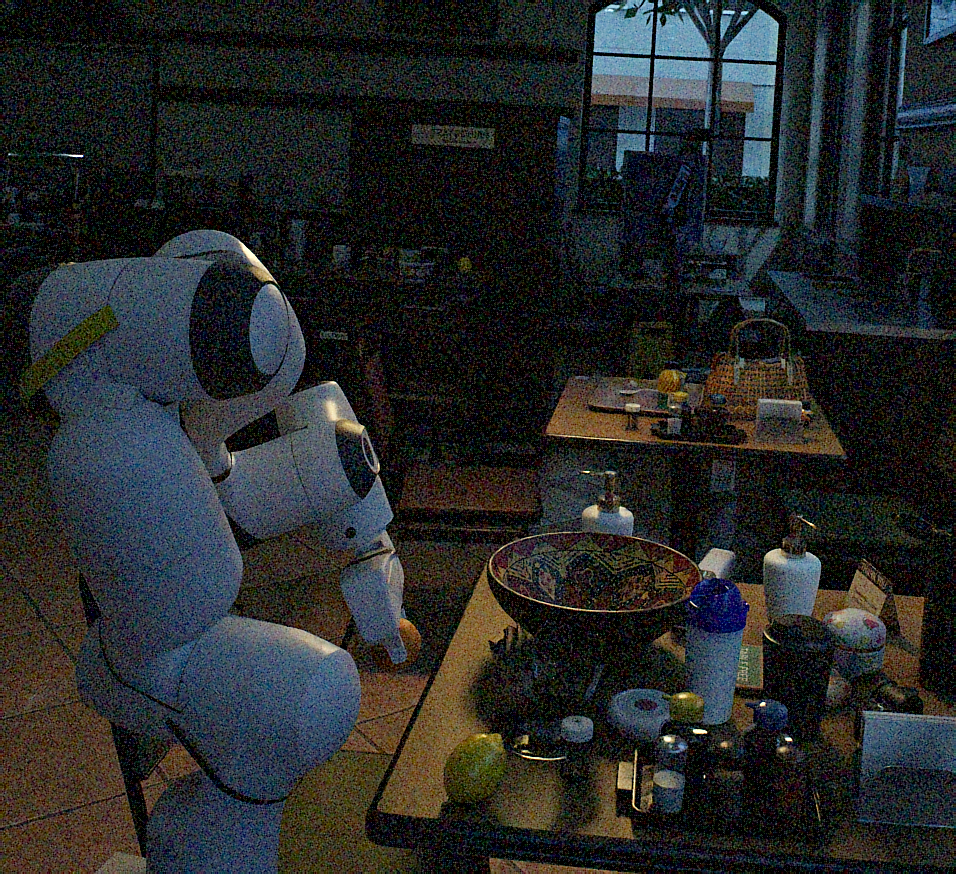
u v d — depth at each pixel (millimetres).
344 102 8650
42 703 2671
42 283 828
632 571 1653
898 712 1326
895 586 3524
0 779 2342
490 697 1406
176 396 819
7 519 3893
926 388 3483
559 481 4765
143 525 782
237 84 8739
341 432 1171
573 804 1181
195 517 814
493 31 8524
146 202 8193
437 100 8595
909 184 4425
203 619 842
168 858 904
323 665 899
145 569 796
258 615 3259
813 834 1131
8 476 4362
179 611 826
